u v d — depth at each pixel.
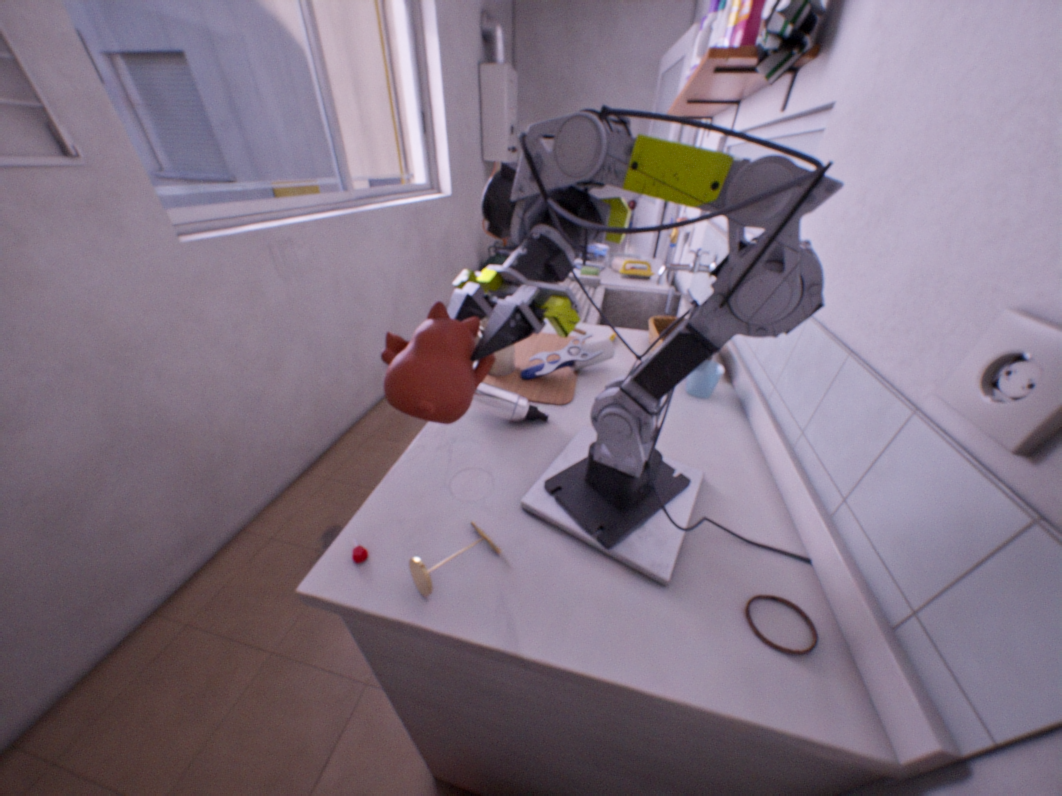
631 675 0.337
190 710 0.984
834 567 0.399
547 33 3.345
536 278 0.345
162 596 1.209
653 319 0.949
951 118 0.362
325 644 1.127
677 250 1.982
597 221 0.368
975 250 0.316
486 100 2.940
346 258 1.783
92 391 0.963
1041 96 0.283
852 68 0.554
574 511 0.464
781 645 0.363
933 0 0.411
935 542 0.306
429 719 0.583
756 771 0.381
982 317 0.301
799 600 0.401
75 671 1.019
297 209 1.587
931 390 0.336
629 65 3.335
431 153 2.576
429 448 0.587
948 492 0.302
